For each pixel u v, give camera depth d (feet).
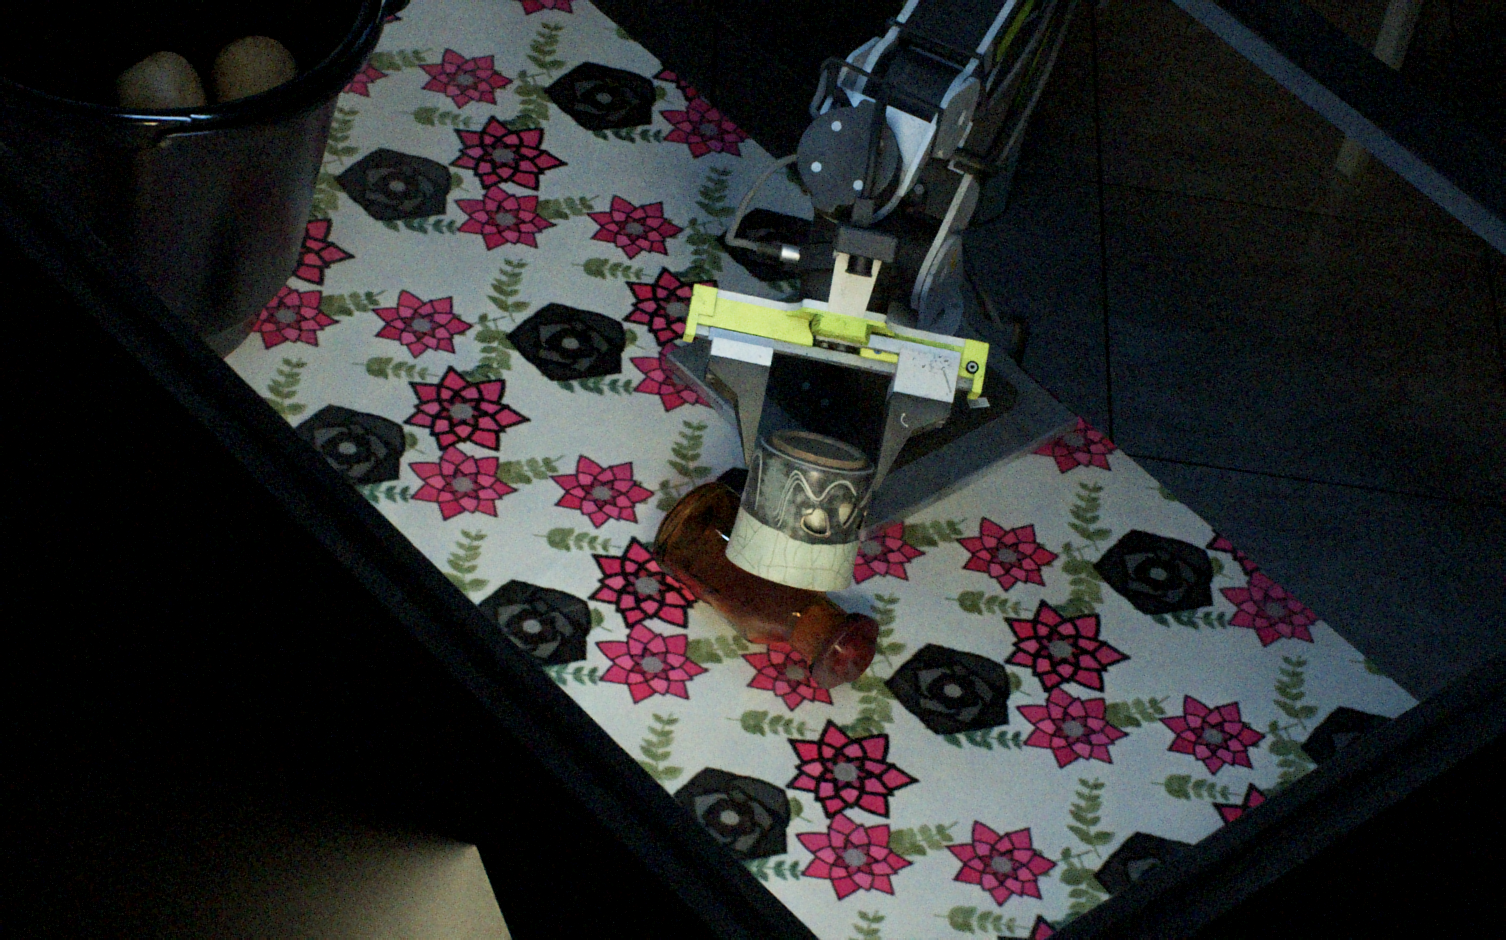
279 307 9.256
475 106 9.875
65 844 5.700
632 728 8.502
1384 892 4.941
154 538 5.141
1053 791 8.560
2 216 5.197
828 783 8.478
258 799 5.201
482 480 8.959
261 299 8.894
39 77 9.199
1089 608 8.967
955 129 8.434
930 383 8.312
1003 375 9.416
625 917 4.624
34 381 5.226
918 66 8.400
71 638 5.433
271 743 5.115
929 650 8.799
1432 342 13.559
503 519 8.882
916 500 9.072
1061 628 8.909
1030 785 8.562
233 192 8.509
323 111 8.600
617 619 8.720
